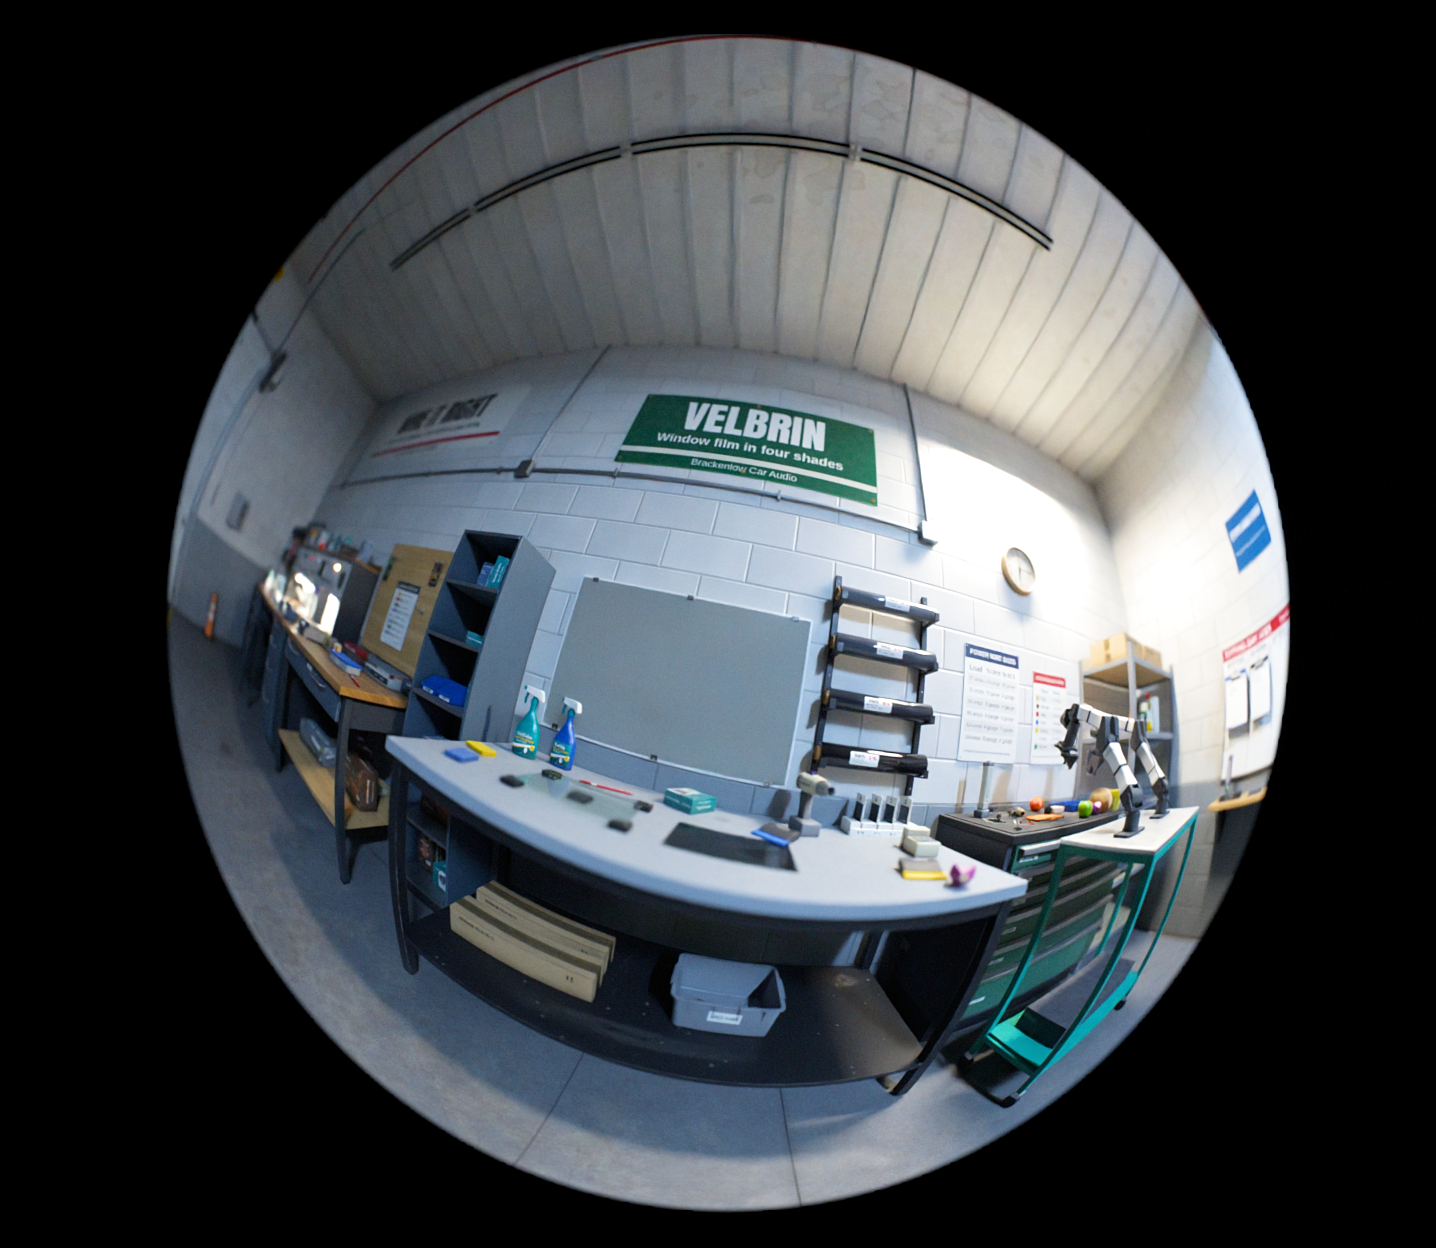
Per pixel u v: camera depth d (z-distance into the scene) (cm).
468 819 57.9
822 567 155.4
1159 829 28.2
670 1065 40.0
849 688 139.4
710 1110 29.6
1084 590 153.8
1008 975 52.6
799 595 151.4
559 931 80.0
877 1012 64.1
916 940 94.4
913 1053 37.7
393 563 159.4
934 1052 32.8
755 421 182.9
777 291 159.6
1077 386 121.0
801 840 95.9
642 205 102.8
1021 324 110.8
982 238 72.3
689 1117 25.6
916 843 83.2
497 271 132.3
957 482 173.6
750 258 139.1
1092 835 50.6
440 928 57.3
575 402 194.2
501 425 191.9
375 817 83.2
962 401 191.7
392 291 101.7
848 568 155.3
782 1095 36.8
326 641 95.5
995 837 80.5
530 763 106.0
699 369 200.9
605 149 54.8
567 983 60.3
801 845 90.4
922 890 56.1
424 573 155.9
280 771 58.2
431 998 33.2
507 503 169.8
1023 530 165.2
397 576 156.2
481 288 143.1
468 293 143.4
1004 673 138.9
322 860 46.2
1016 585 149.0
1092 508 177.6
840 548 158.4
